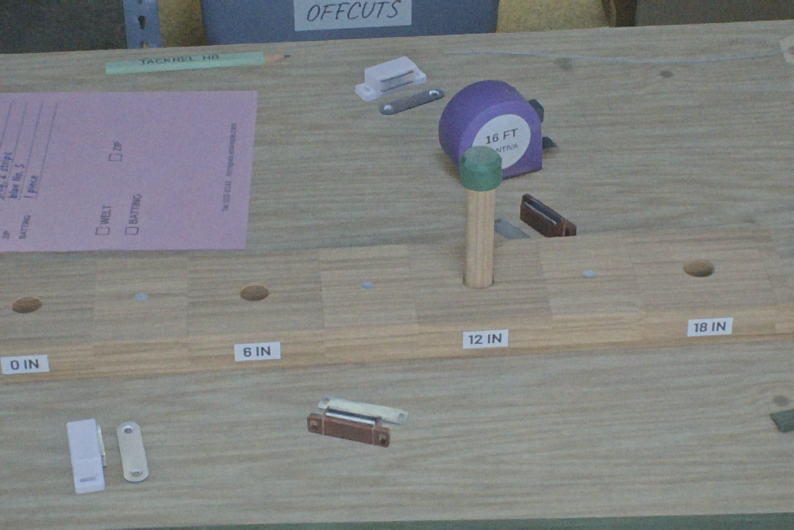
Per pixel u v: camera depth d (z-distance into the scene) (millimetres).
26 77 1725
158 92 1705
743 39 1774
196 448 1361
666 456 1354
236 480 1336
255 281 1451
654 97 1701
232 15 2894
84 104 1691
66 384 1413
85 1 3637
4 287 1446
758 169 1618
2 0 3639
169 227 1555
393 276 1455
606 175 1611
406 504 1319
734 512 1313
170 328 1409
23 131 1659
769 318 1436
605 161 1626
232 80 1722
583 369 1425
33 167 1619
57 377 1414
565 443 1364
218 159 1628
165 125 1666
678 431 1374
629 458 1353
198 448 1361
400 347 1424
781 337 1447
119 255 1529
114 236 1546
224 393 1405
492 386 1410
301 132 1659
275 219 1565
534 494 1326
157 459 1353
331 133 1658
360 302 1432
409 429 1375
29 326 1411
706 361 1431
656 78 1724
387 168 1619
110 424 1380
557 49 1761
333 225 1559
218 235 1547
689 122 1671
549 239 1490
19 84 1717
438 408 1392
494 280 1451
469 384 1412
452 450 1359
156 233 1549
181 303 1431
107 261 1469
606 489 1329
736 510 1314
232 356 1416
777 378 1417
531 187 1598
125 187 1597
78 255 1529
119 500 1322
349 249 1480
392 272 1459
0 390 1408
